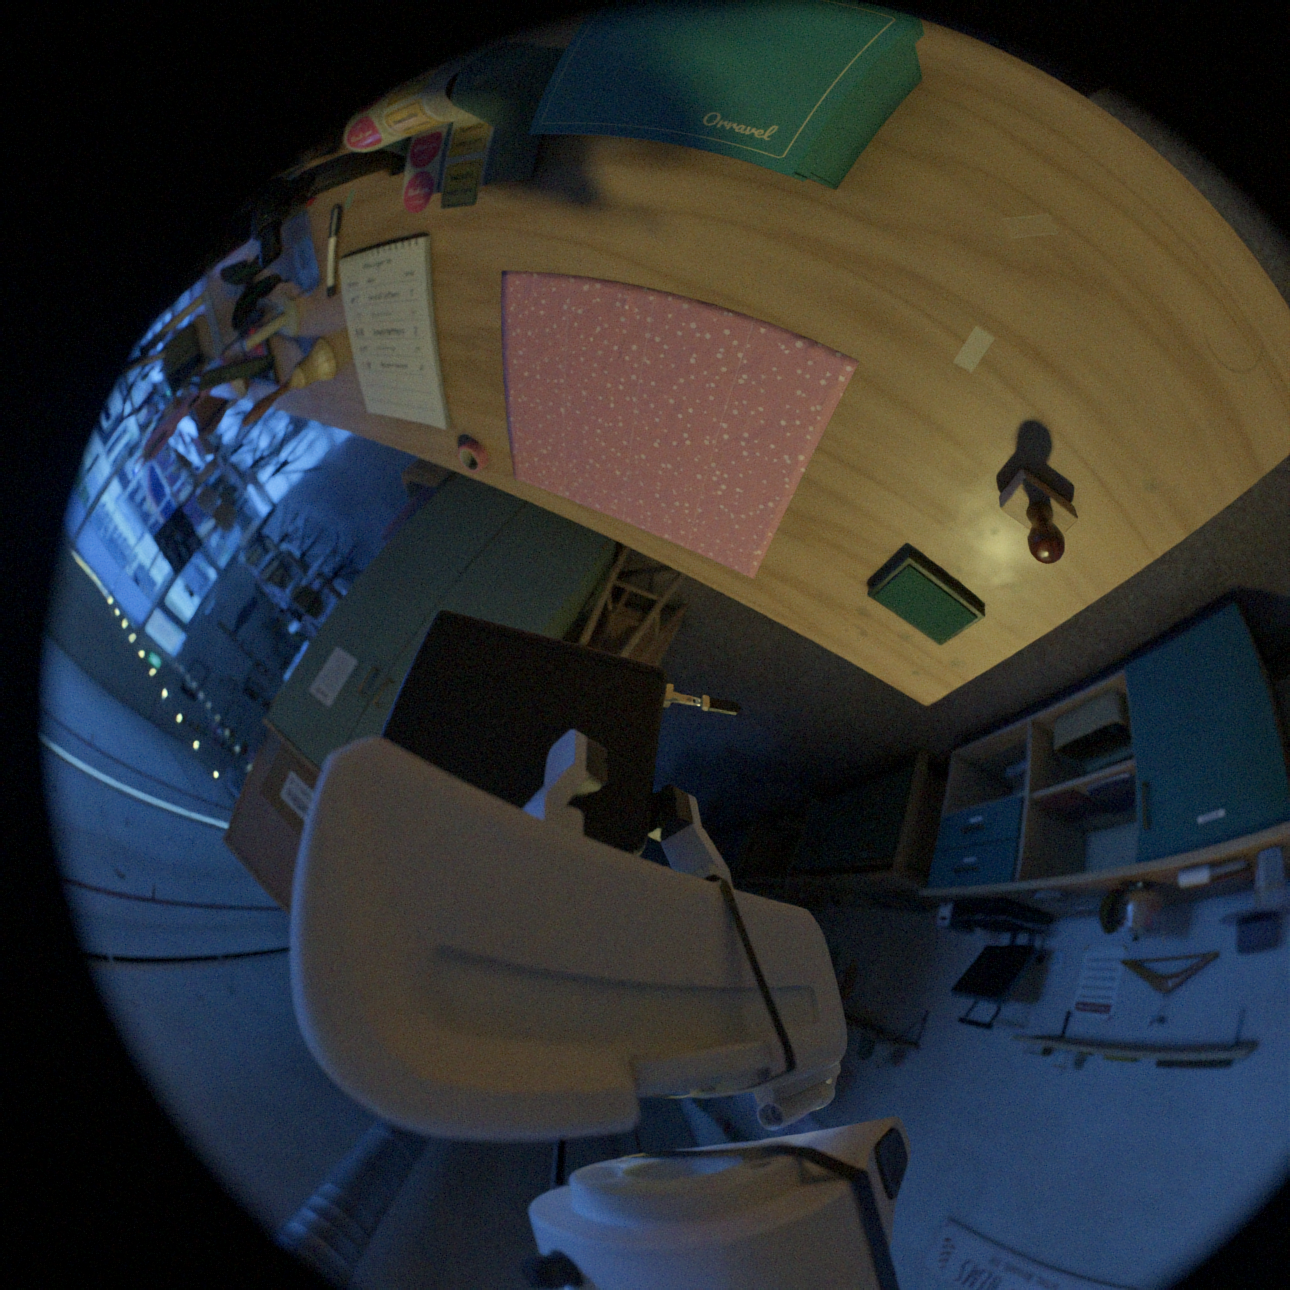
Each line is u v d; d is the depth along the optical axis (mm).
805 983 149
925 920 2394
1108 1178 489
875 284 183
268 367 201
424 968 52
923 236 142
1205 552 805
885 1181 75
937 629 410
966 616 381
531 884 84
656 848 8494
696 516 414
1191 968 770
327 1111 891
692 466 362
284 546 2752
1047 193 78
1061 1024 1190
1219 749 756
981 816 1721
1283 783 504
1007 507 267
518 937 73
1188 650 961
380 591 1261
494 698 155
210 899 1465
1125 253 83
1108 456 209
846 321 213
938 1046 1707
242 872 2342
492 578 1444
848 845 2723
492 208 144
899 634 458
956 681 484
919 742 2386
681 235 178
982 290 159
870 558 387
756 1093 115
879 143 90
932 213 125
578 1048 66
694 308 230
